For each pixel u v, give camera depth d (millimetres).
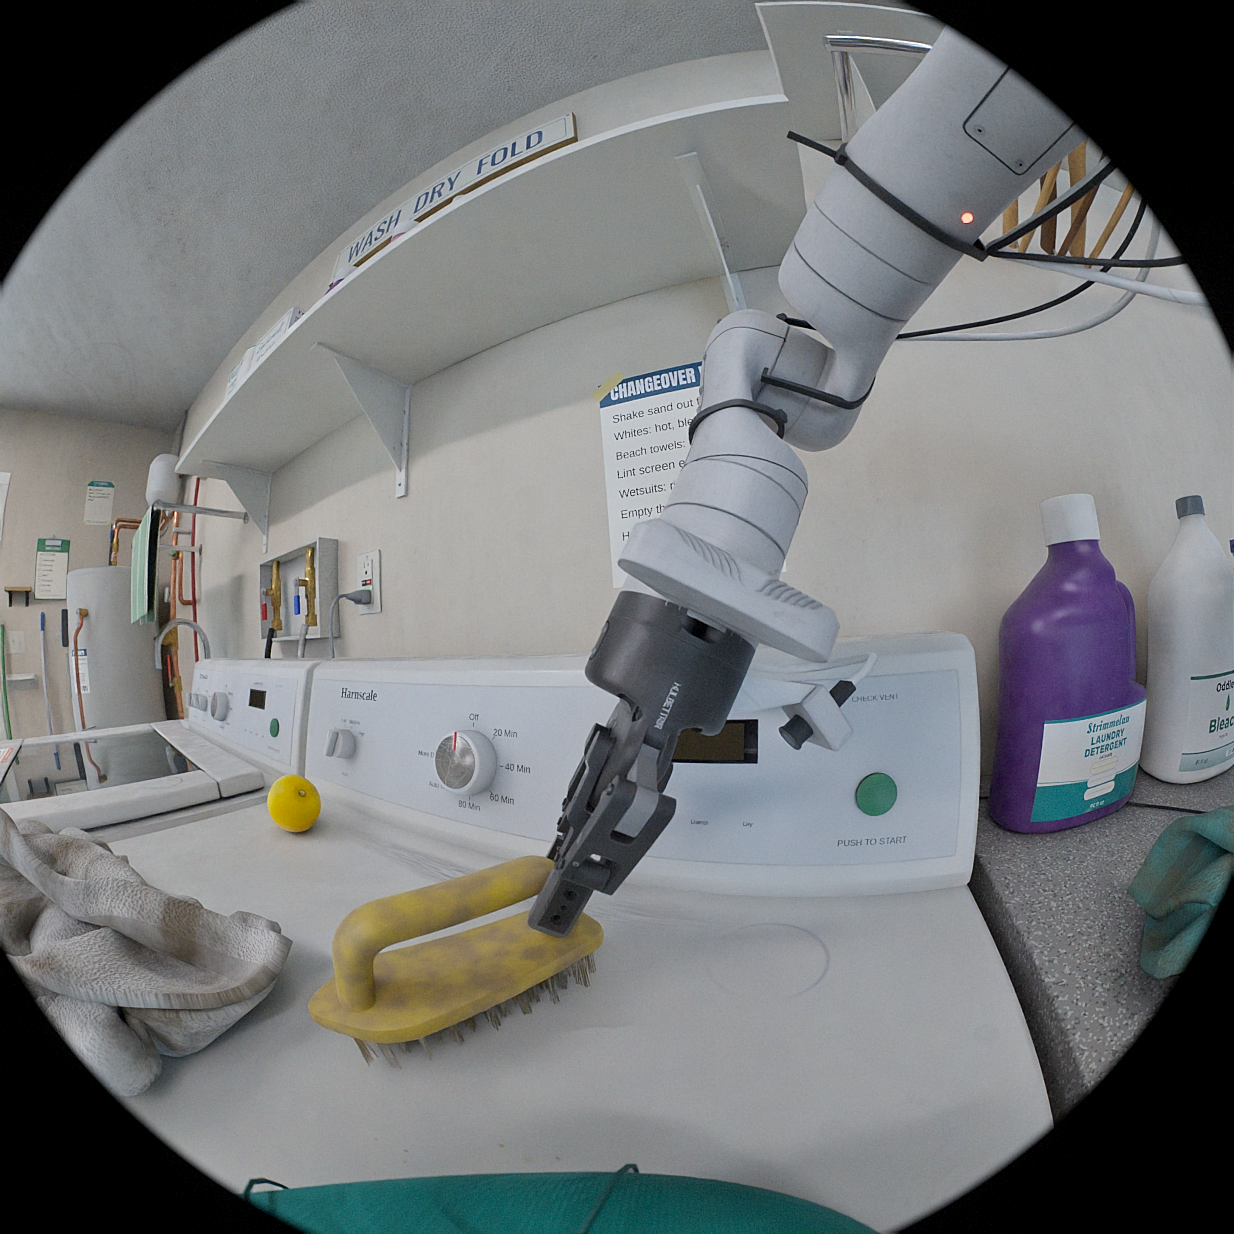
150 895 126
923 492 403
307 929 216
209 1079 63
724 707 196
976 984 116
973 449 371
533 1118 100
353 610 779
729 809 290
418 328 554
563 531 587
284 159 542
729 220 378
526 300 531
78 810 217
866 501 432
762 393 223
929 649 260
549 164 294
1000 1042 72
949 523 391
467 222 364
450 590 670
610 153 283
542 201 348
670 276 493
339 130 526
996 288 321
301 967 176
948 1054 83
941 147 57
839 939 197
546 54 437
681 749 315
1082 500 216
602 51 437
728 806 291
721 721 198
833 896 244
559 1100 111
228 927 150
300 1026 127
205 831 323
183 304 894
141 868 212
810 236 135
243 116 319
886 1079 87
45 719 944
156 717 1333
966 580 384
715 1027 151
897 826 236
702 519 199
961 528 385
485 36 351
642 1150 82
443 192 705
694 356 508
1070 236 163
